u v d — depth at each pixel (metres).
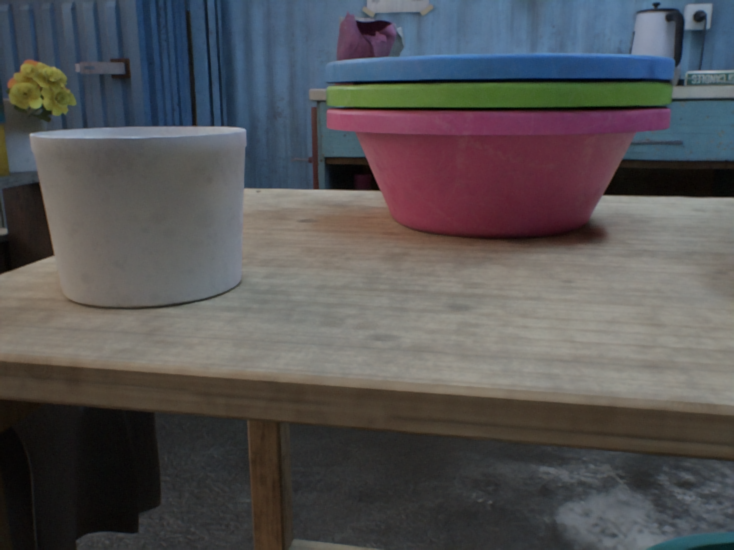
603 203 0.779
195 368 0.319
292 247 0.566
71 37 2.261
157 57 2.296
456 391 0.295
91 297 0.406
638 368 0.313
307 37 2.491
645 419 0.282
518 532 1.405
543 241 0.582
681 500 1.511
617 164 0.606
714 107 1.772
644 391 0.289
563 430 0.289
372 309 0.402
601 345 0.342
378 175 0.631
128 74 2.244
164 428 1.854
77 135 0.464
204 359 0.328
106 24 2.235
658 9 2.047
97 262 0.397
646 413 0.281
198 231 0.406
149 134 0.491
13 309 0.406
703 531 1.404
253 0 2.488
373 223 0.668
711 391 0.289
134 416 0.742
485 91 0.503
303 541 1.019
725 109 1.768
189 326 0.374
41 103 1.801
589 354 0.331
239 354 0.334
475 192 0.565
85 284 0.404
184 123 2.502
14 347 0.345
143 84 2.248
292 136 2.584
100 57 2.266
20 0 2.277
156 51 2.288
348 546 1.007
